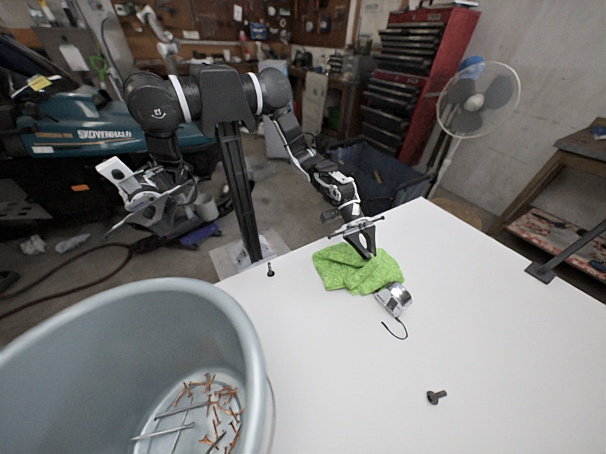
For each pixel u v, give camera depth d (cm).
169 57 263.3
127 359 30.8
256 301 53.7
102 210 152.3
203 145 159.1
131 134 133.7
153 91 43.8
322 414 37.9
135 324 28.9
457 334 49.4
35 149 113.8
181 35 336.9
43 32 231.3
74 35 242.6
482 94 139.1
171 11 315.2
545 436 36.9
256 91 55.1
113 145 128.5
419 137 237.0
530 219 172.5
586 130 142.0
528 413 39.1
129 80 44.9
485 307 54.8
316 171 62.5
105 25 295.1
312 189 238.9
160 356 34.8
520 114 177.0
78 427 26.6
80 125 121.8
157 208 35.3
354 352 45.7
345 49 292.8
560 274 161.0
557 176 170.2
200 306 28.3
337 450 34.7
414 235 74.4
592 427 38.0
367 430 36.6
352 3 277.8
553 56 152.9
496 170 203.2
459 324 51.2
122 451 32.1
